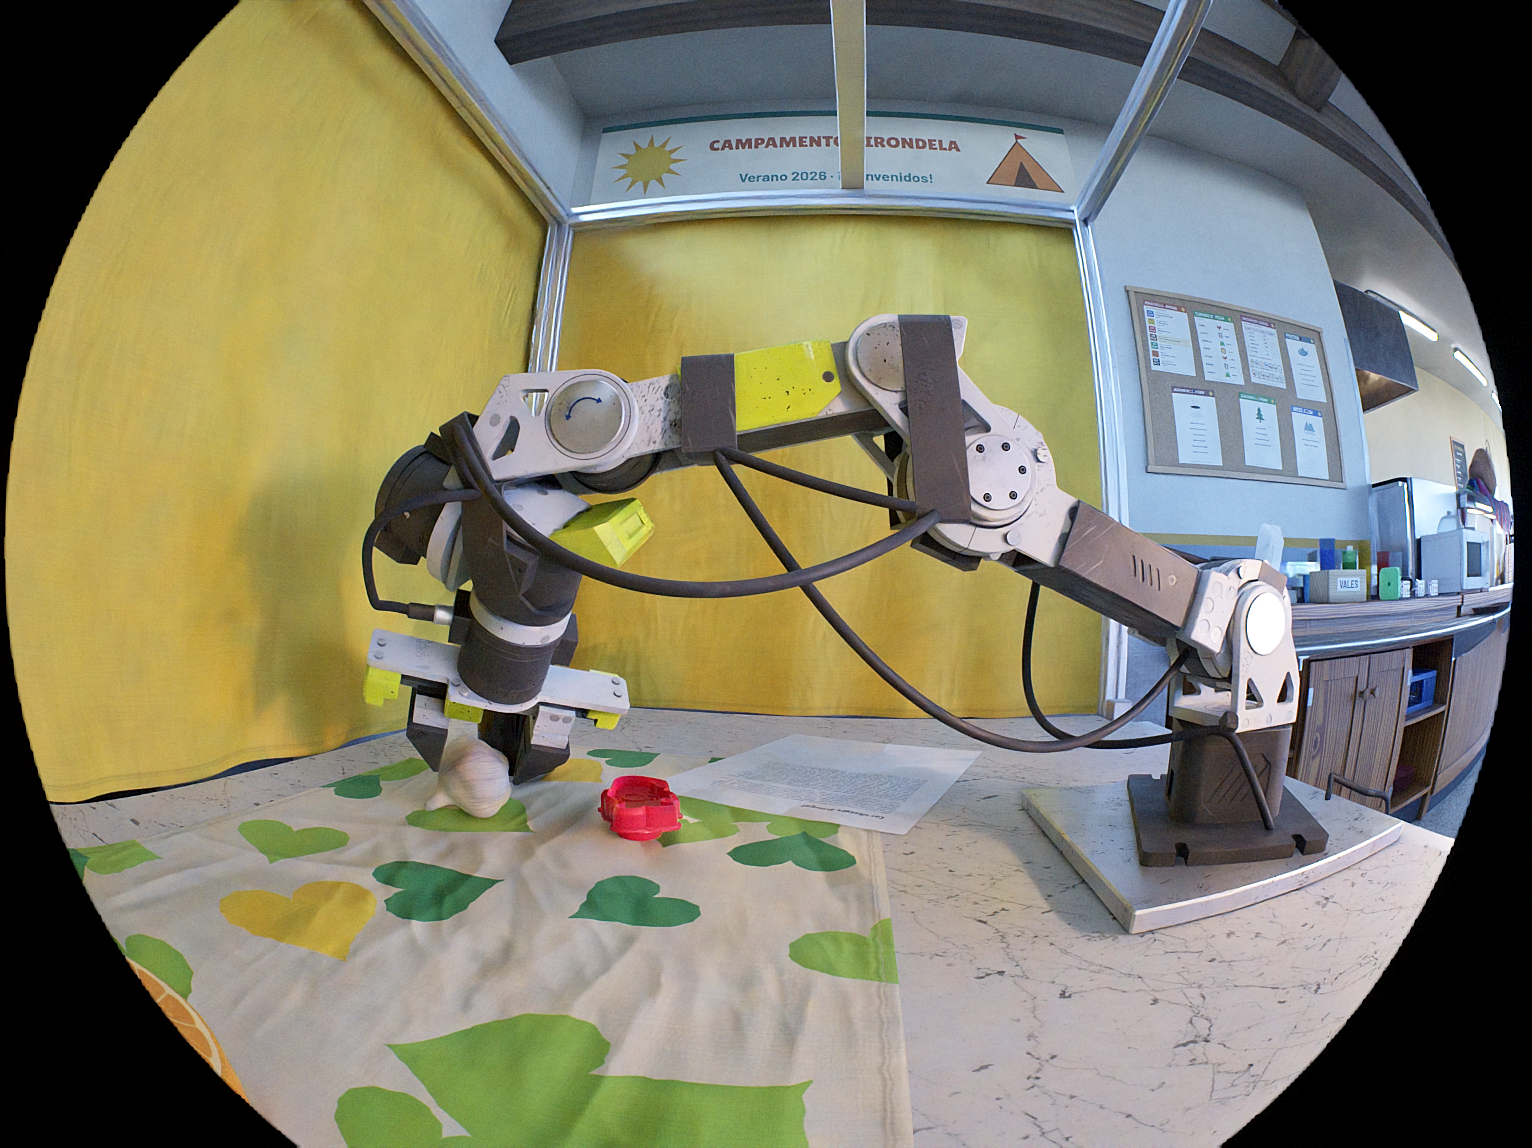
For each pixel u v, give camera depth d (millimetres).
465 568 339
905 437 320
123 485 288
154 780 295
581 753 626
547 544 242
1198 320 2173
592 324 979
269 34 280
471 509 312
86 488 246
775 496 925
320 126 424
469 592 361
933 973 238
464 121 677
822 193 903
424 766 516
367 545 296
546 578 325
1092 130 2287
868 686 900
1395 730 1317
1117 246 2247
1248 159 2125
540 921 274
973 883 333
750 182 2414
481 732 503
